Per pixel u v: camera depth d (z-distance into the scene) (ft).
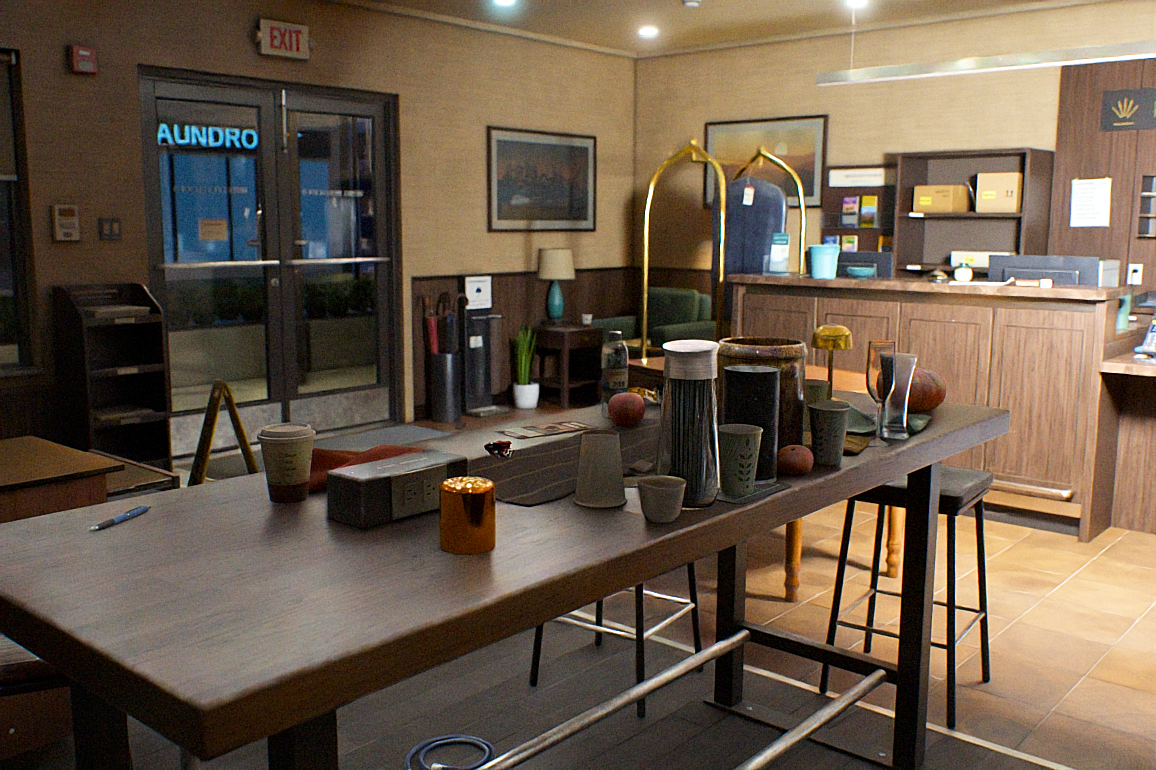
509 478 6.282
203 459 16.621
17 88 17.394
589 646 11.470
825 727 9.651
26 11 17.194
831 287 17.494
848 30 24.702
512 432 7.644
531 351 25.981
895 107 24.264
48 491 8.646
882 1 22.003
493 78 25.046
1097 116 21.458
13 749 8.641
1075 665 11.019
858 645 11.520
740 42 26.606
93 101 18.139
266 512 5.557
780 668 10.921
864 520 16.341
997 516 16.262
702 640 11.643
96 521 5.382
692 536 5.339
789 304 18.060
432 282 24.237
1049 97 22.077
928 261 24.101
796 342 6.840
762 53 26.345
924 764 8.920
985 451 16.153
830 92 25.270
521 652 11.304
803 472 6.393
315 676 3.662
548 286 27.181
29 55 17.296
